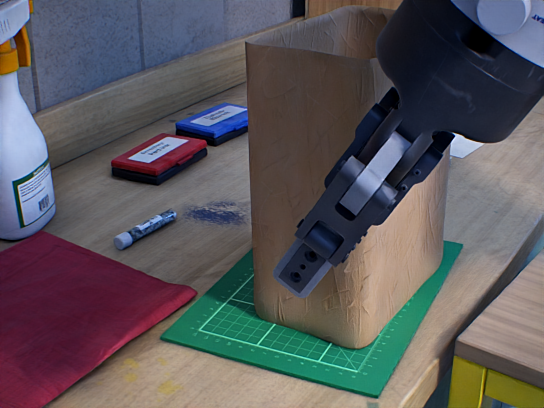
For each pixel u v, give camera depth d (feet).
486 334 1.849
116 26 3.153
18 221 2.364
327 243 1.155
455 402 1.916
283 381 1.803
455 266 2.278
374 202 1.034
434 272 2.226
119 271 2.202
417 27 1.022
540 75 1.009
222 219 2.538
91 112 3.022
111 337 1.899
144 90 3.267
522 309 1.945
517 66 0.988
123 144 3.147
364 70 1.562
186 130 3.158
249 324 1.990
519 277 2.084
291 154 1.747
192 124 3.157
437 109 1.042
